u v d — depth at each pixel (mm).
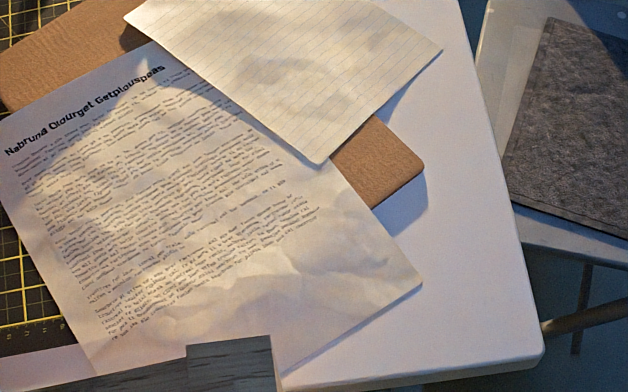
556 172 956
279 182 636
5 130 654
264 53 691
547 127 984
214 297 592
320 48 697
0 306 595
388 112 671
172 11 712
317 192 633
